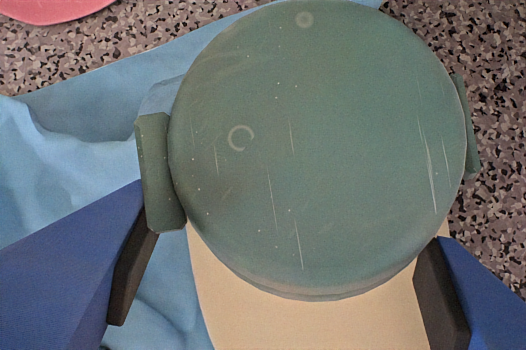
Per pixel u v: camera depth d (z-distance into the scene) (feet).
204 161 0.375
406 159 0.370
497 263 1.481
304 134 0.374
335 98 0.376
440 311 0.400
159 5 1.618
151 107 1.264
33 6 1.593
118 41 1.593
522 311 0.388
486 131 1.557
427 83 0.375
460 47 1.609
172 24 1.607
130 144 1.212
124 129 1.528
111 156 1.221
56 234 0.376
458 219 1.504
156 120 0.396
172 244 1.298
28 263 0.343
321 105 0.375
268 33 0.382
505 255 1.486
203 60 0.383
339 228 0.367
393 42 0.379
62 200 1.311
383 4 1.633
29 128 1.311
